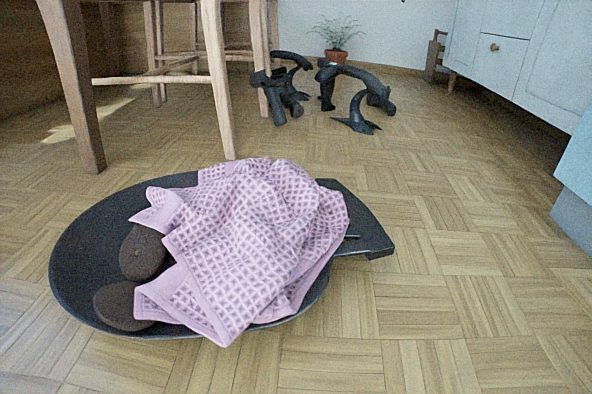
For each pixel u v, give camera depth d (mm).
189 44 1590
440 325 373
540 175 807
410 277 449
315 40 1927
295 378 311
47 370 275
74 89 536
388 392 297
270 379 308
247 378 307
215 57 608
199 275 315
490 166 822
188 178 531
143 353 315
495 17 1050
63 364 284
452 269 465
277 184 410
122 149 769
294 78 1587
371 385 305
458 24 1410
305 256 361
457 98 1579
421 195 655
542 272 456
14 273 382
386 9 1770
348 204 506
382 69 1982
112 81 656
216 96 655
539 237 542
